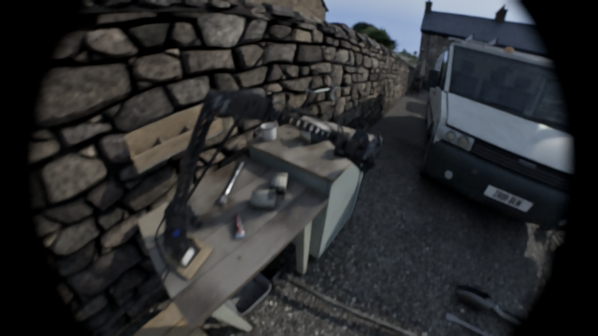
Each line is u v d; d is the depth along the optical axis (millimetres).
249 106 377
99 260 511
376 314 883
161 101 630
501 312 637
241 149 1205
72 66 315
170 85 644
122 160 557
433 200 1785
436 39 10455
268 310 932
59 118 311
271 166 1030
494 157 1083
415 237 1397
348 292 1047
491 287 835
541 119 1027
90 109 388
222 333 763
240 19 756
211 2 577
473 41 1656
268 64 1133
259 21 844
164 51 546
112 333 557
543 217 852
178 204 402
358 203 1809
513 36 7168
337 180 868
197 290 412
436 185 2029
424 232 1432
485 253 1092
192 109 707
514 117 1130
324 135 579
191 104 785
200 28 623
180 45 601
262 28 881
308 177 887
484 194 1201
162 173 740
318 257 1190
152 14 429
